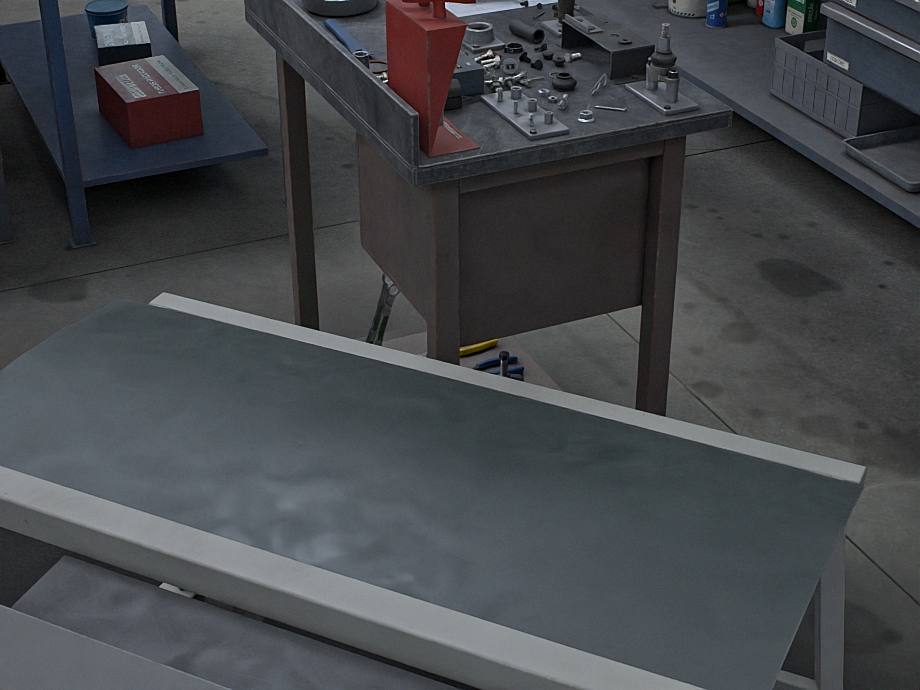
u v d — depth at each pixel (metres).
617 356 3.452
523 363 3.095
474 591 1.756
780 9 4.803
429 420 2.051
